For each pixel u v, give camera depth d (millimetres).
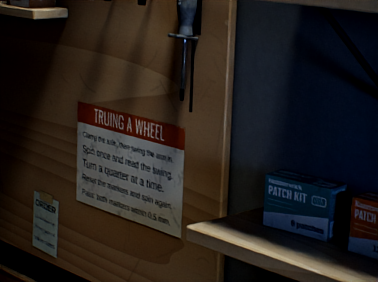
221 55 1383
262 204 1382
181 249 1493
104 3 1558
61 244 1722
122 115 1557
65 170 1687
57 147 1696
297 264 1080
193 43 1421
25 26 1724
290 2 1042
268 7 1331
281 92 1332
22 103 1759
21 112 1764
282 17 1315
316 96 1289
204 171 1436
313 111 1296
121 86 1551
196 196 1455
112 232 1612
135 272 1581
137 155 1542
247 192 1401
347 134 1259
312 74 1289
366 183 1246
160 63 1478
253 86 1368
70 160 1673
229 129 1403
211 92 1407
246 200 1404
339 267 1072
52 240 1740
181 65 1415
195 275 1477
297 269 1079
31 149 1755
